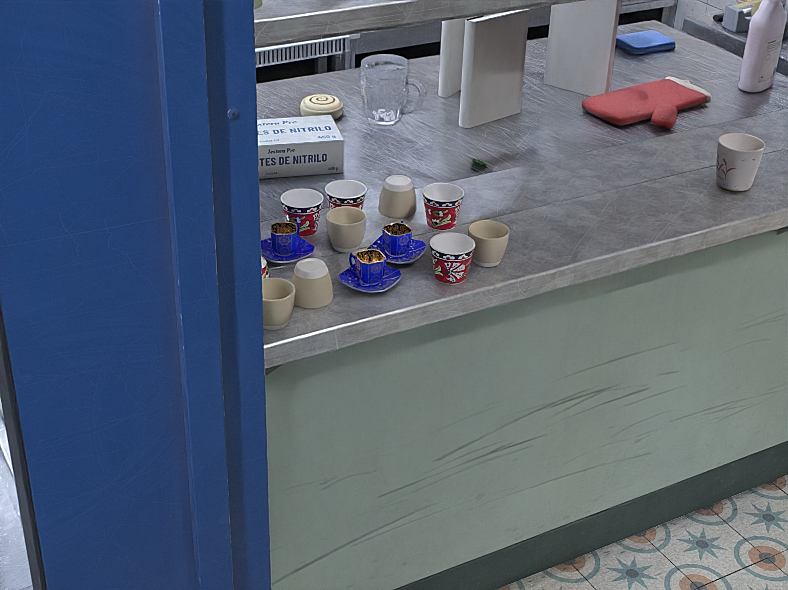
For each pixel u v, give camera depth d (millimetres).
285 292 1723
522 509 2459
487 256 1865
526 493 2440
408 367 2108
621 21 5932
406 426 2176
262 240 1914
